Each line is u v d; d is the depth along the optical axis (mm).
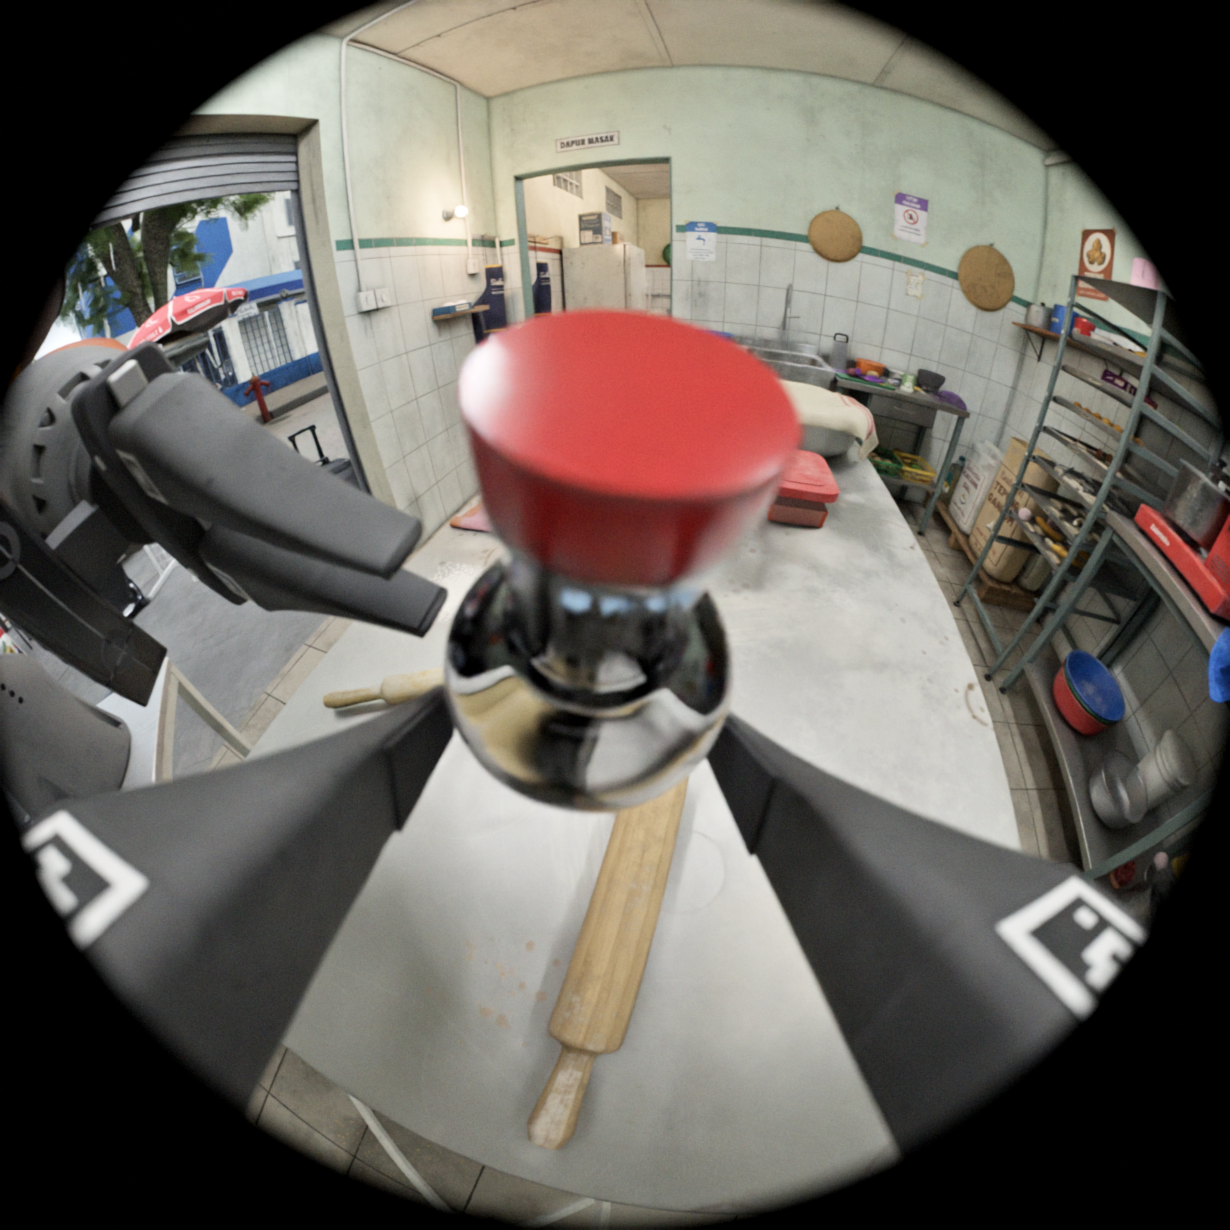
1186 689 502
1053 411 1345
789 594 479
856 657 399
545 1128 103
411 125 1050
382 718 66
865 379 1730
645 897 213
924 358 1843
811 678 383
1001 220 1059
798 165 1359
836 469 764
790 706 361
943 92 605
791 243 1697
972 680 357
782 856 55
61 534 63
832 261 1682
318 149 761
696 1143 104
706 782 311
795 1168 74
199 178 493
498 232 2026
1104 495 697
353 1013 162
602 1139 111
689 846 272
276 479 70
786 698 368
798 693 371
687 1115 122
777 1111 115
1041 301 1210
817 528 591
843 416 690
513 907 240
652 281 5294
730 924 225
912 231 1379
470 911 235
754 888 243
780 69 939
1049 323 1136
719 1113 121
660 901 220
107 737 272
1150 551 526
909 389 1699
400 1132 355
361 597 92
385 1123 366
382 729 62
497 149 1614
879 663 390
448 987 191
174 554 102
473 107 1299
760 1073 140
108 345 91
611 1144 108
